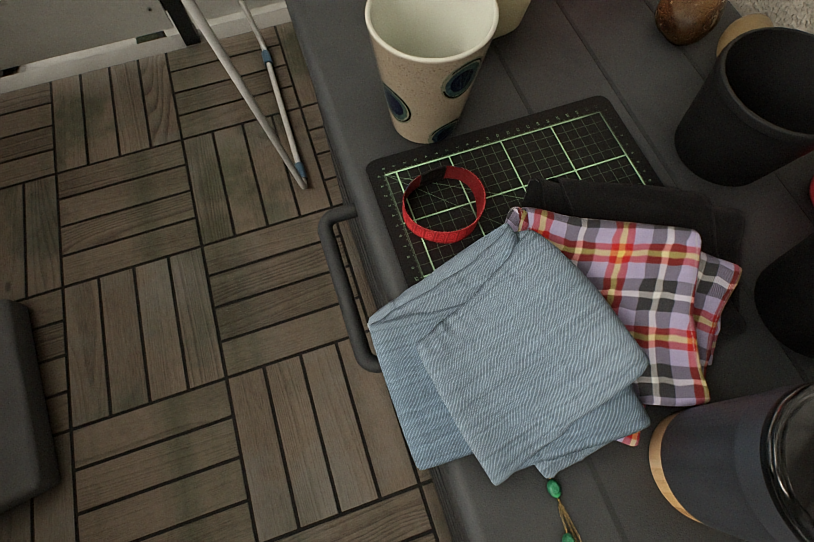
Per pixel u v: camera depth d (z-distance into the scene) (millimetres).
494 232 336
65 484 788
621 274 311
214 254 948
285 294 914
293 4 461
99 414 831
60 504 776
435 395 306
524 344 294
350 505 771
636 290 307
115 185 1013
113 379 854
